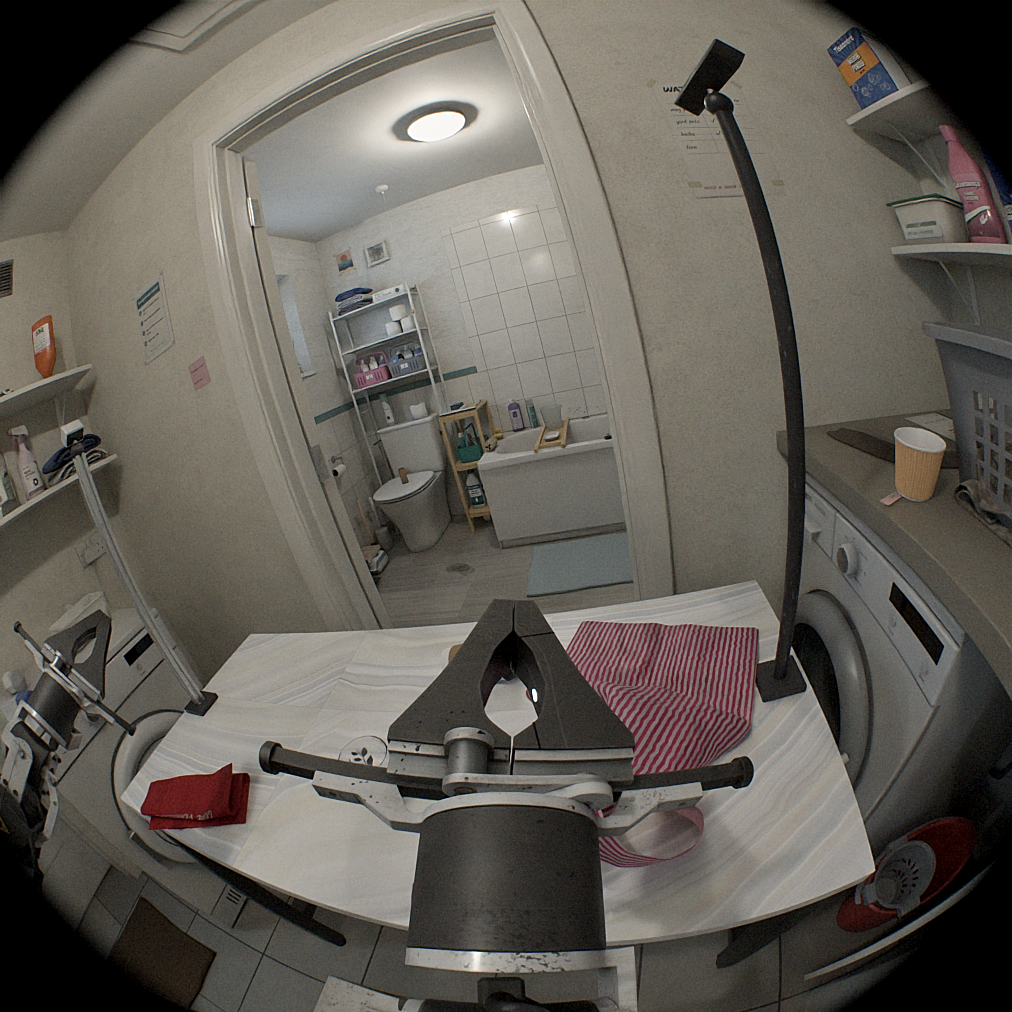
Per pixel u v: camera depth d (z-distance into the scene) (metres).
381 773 0.130
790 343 0.307
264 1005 0.408
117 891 0.623
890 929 0.282
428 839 0.102
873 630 0.499
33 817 0.120
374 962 0.641
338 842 0.385
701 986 0.435
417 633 0.769
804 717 0.390
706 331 0.760
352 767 0.131
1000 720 0.305
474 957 0.063
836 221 0.590
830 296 0.667
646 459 0.867
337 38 0.539
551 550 2.535
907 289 0.597
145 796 0.429
